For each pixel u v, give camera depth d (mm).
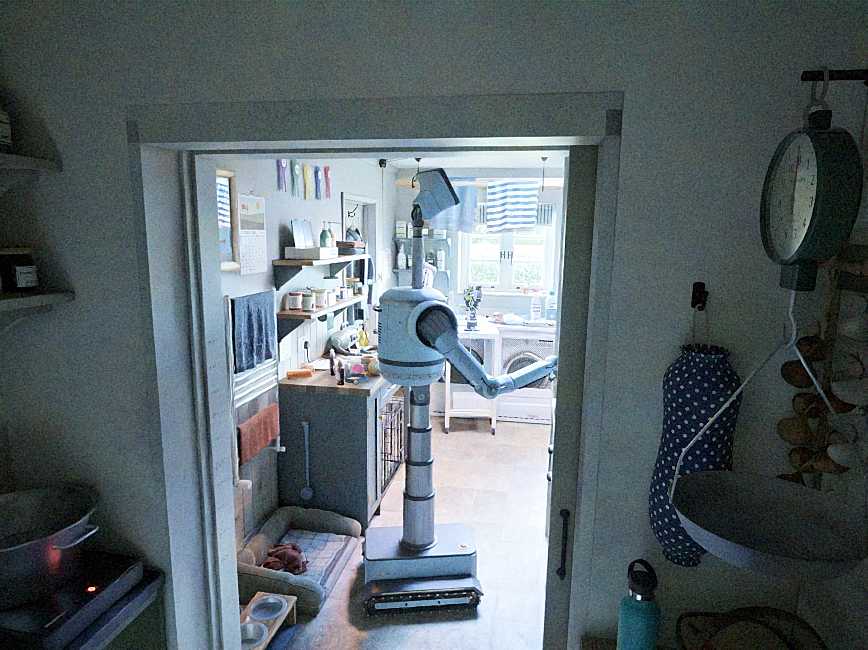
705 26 1021
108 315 1347
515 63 1089
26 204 1336
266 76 1180
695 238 1085
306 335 3650
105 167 1283
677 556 1101
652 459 1172
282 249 3267
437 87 1123
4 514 1373
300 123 1184
